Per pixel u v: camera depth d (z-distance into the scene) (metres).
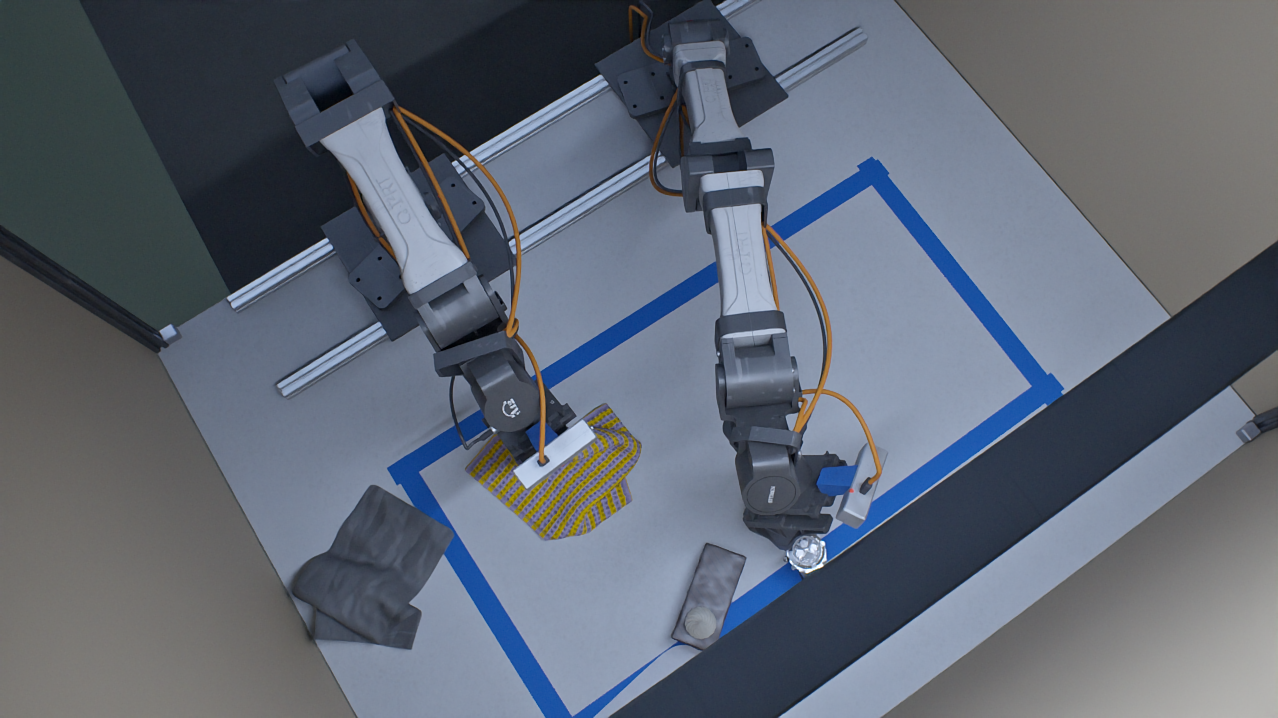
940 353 1.343
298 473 1.312
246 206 2.435
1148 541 1.139
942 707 1.049
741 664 0.391
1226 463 1.262
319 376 1.334
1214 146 1.117
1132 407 0.417
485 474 1.305
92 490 0.903
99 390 1.072
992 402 1.323
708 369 1.343
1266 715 0.524
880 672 1.228
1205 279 1.252
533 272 1.388
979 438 1.309
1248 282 0.432
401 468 1.312
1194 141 1.139
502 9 2.583
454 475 1.308
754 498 1.003
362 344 1.341
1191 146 1.147
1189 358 0.423
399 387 1.344
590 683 1.230
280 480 1.310
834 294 1.370
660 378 1.341
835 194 1.413
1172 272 1.300
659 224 1.405
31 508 0.776
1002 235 1.391
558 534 1.270
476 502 1.297
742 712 0.386
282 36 2.573
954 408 1.321
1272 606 0.671
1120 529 1.272
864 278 1.376
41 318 1.037
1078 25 1.198
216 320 1.376
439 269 0.993
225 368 1.356
